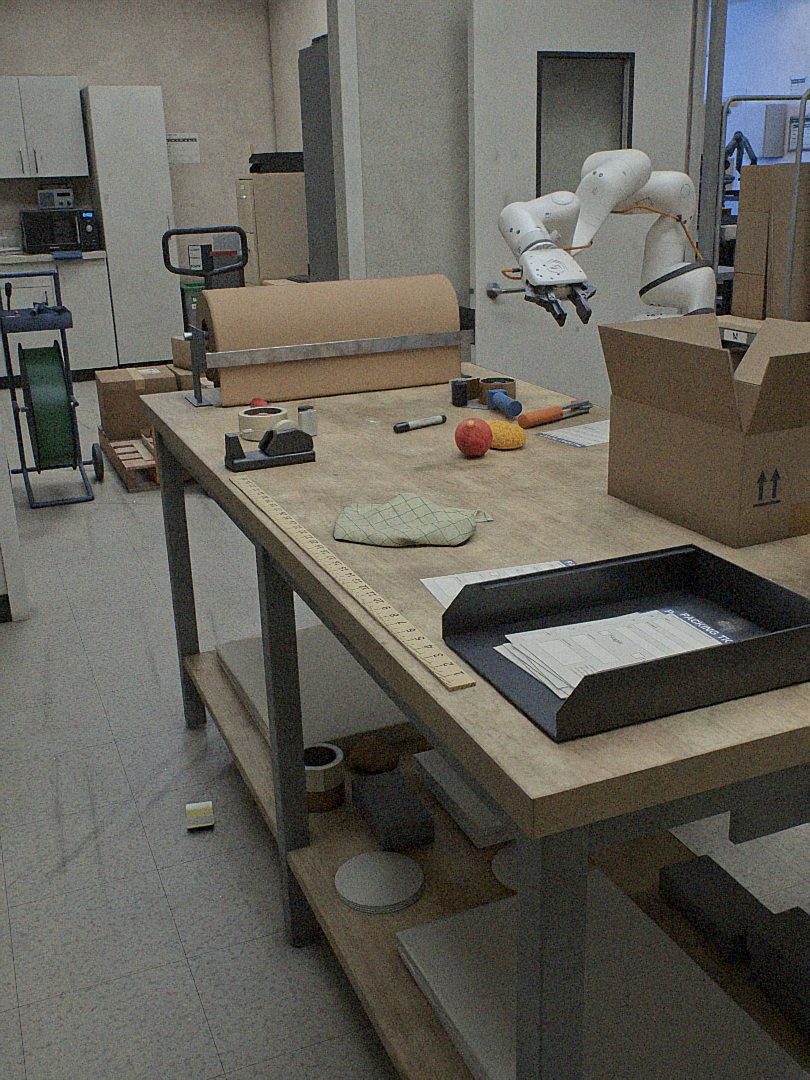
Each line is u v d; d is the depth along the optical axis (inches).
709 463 60.14
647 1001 61.54
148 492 201.64
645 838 79.54
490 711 42.56
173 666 130.07
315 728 93.07
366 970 67.32
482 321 149.61
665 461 63.71
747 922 67.54
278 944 82.78
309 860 78.21
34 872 92.27
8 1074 71.54
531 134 144.82
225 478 76.12
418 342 103.55
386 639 49.35
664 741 39.98
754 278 113.80
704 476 60.70
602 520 64.75
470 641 48.20
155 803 101.85
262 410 88.76
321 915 72.40
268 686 76.08
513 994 62.37
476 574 56.70
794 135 446.93
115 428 220.82
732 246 256.74
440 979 63.69
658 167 154.37
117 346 314.64
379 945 69.44
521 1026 42.94
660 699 41.25
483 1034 59.57
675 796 39.17
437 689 44.49
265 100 331.02
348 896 73.47
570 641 47.24
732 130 465.54
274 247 278.71
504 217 80.39
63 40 305.55
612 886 71.38
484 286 148.24
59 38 305.02
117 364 312.25
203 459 81.37
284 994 77.74
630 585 51.99
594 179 83.80
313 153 157.61
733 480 58.55
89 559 167.31
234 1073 71.06
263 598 73.45
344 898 73.47
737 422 57.31
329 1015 75.68
